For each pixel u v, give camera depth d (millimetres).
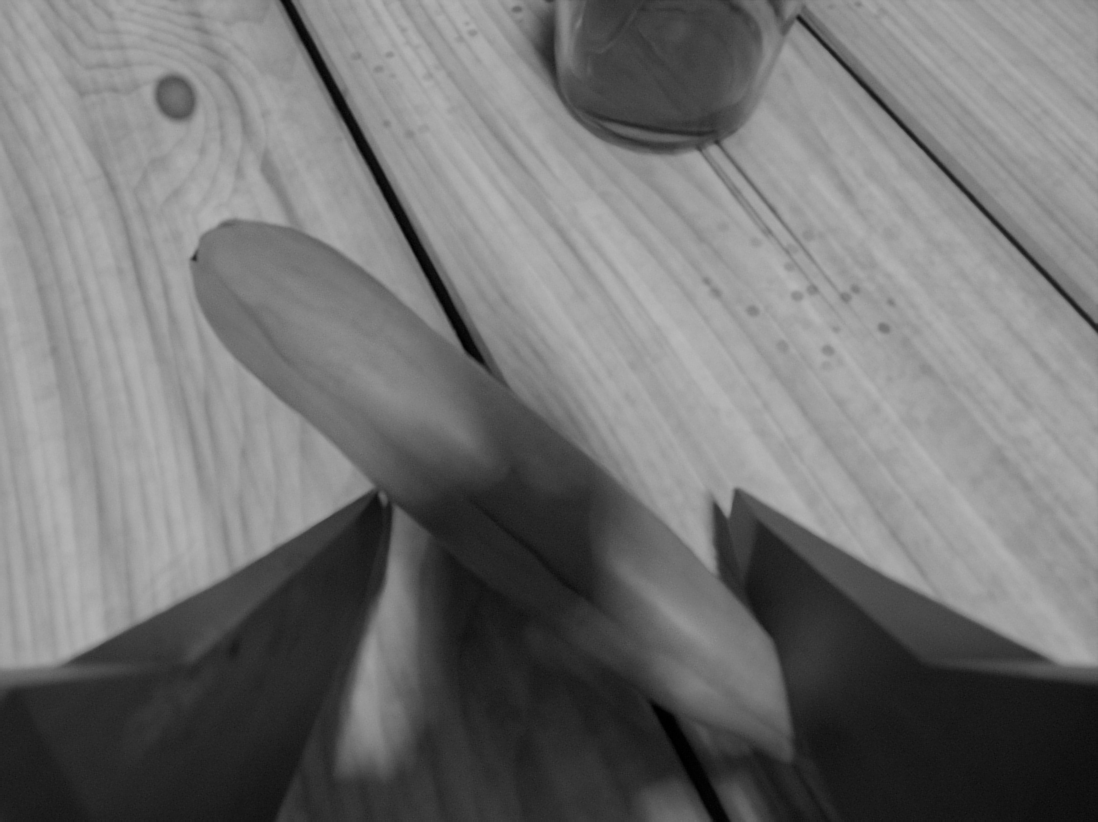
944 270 163
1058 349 155
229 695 76
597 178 174
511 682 124
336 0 199
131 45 190
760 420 147
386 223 166
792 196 172
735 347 154
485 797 117
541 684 124
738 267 163
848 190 173
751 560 112
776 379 151
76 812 55
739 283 161
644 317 157
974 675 62
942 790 67
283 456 141
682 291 160
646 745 120
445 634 128
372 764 119
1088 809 50
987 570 134
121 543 134
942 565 135
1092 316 162
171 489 138
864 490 141
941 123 184
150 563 132
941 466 143
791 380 151
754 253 165
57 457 141
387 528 135
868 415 148
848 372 152
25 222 165
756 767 120
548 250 164
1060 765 53
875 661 78
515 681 124
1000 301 160
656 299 159
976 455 144
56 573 131
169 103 181
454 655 126
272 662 85
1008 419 148
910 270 163
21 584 130
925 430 146
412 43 193
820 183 174
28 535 134
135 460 141
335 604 103
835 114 184
